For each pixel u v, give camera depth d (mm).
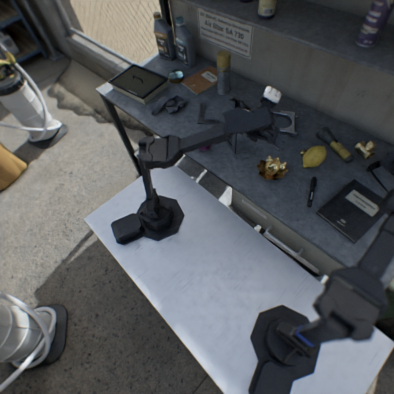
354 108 1072
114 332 1552
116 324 1574
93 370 1458
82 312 1627
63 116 2667
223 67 1192
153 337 1520
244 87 1338
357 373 769
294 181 1007
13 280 1775
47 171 2281
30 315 1369
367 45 748
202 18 1320
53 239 1917
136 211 1128
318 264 945
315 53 1034
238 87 1342
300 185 995
